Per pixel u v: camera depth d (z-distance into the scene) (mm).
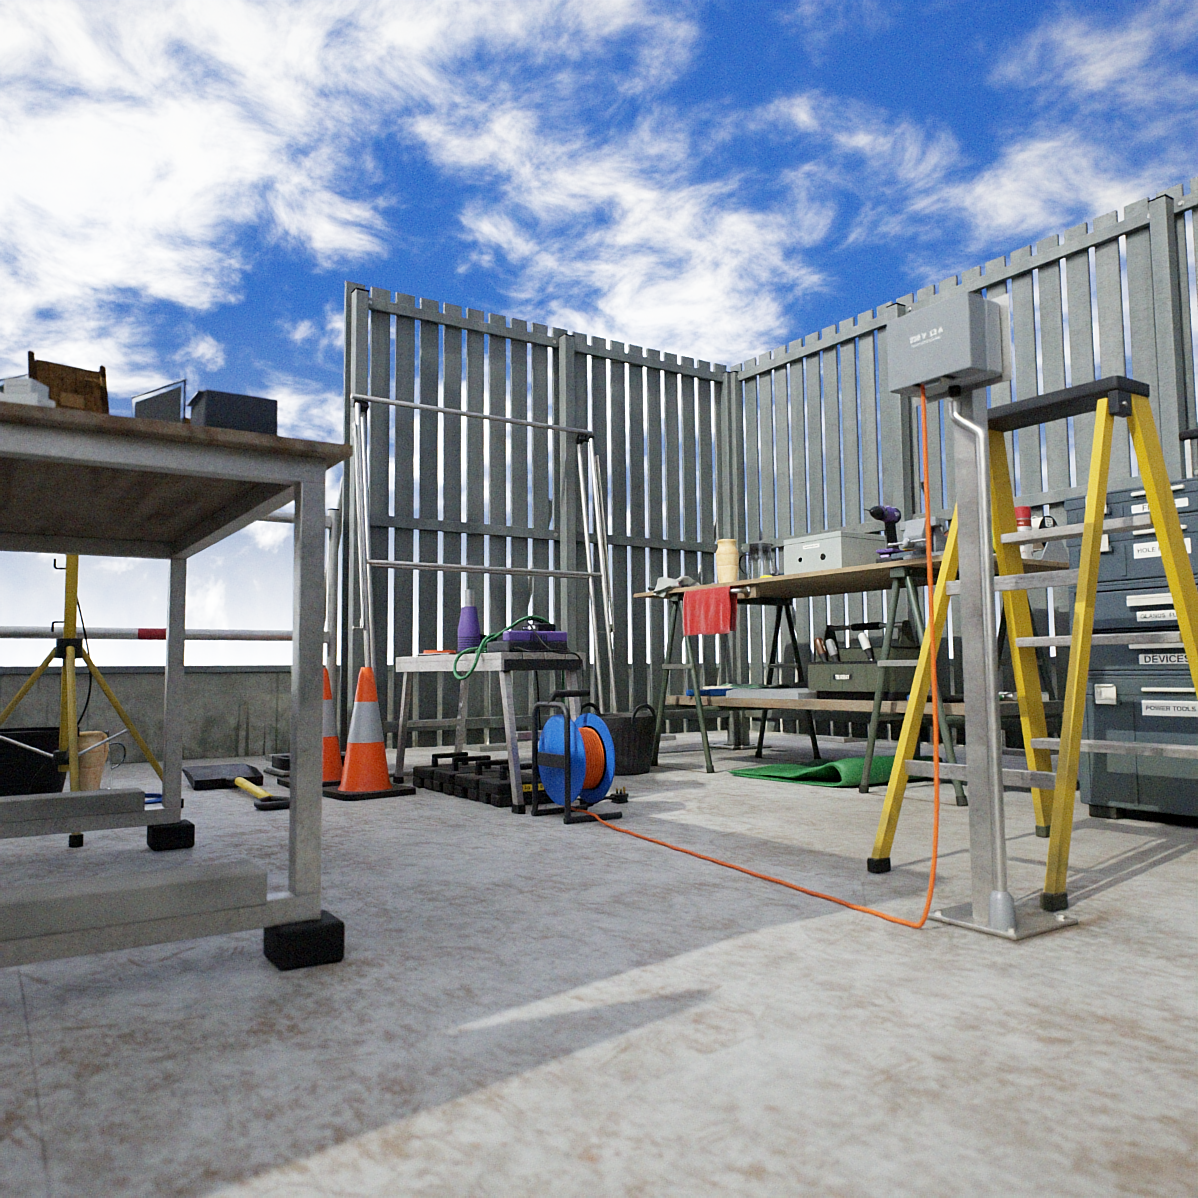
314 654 1490
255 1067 1066
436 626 4402
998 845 1576
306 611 1488
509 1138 898
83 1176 837
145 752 3037
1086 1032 1144
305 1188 814
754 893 1870
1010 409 2205
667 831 2599
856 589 4151
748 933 1587
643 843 2423
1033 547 3449
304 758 1470
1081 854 2226
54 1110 965
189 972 1409
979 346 1592
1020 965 1403
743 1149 873
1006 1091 987
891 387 1710
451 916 1717
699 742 5777
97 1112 960
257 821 2847
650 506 5139
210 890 1350
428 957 1471
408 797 3361
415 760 4776
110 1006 1267
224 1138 904
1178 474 3370
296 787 1462
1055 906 1705
